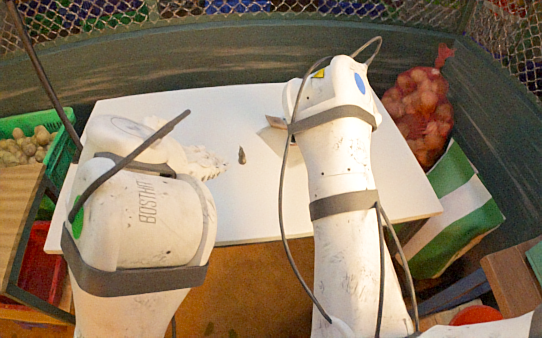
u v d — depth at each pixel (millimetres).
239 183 645
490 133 981
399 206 614
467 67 1054
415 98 996
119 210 151
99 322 162
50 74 982
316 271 308
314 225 316
